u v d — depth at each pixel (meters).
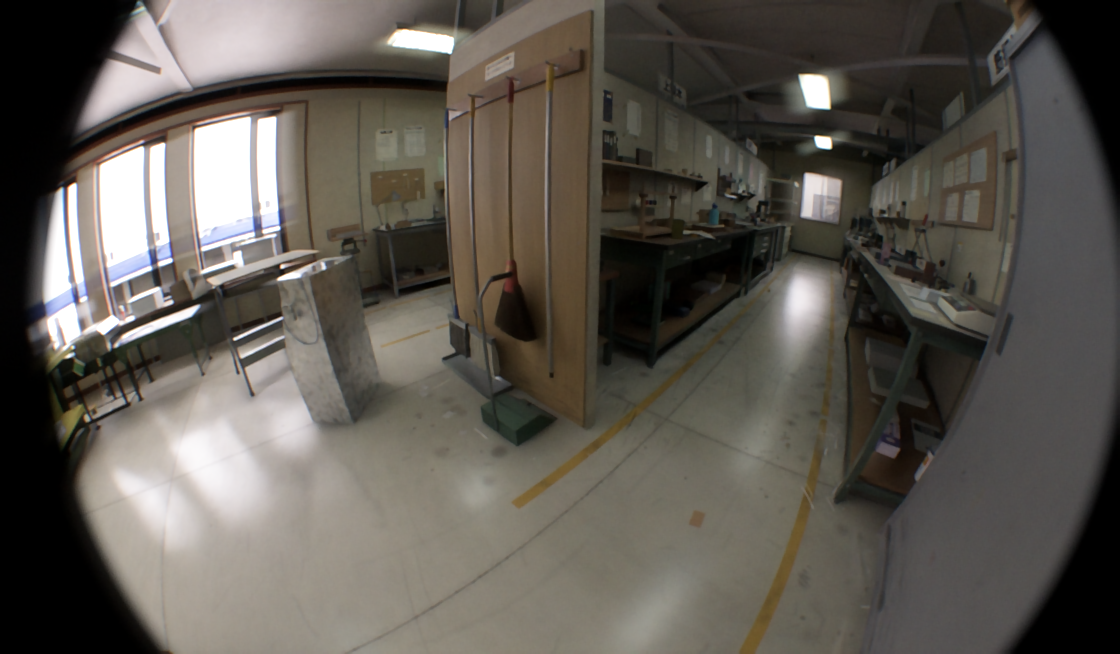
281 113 2.114
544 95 1.154
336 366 1.329
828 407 1.613
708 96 4.270
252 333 1.704
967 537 0.269
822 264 6.224
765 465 1.267
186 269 1.669
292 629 0.396
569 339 1.434
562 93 1.094
